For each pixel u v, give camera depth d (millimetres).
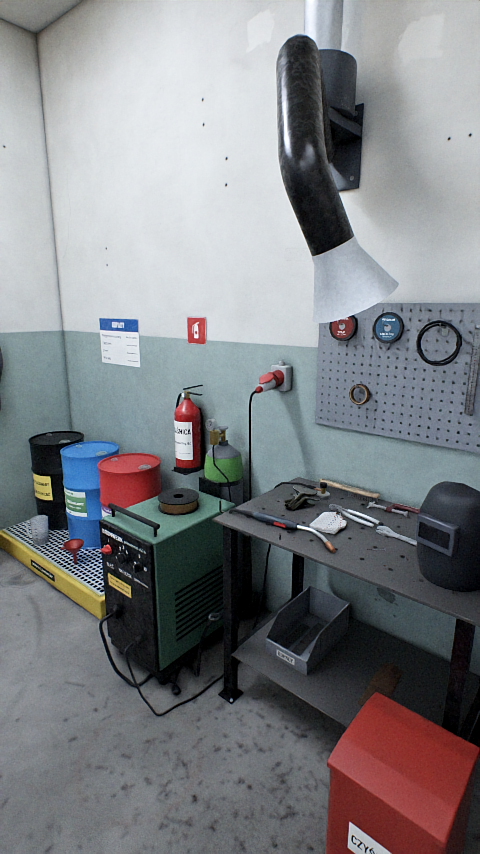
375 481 2098
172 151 2507
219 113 2268
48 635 2475
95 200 3004
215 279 2482
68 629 2521
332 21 1652
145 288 2854
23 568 3102
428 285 1800
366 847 1200
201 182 2420
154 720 1971
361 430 2078
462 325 1732
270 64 2049
